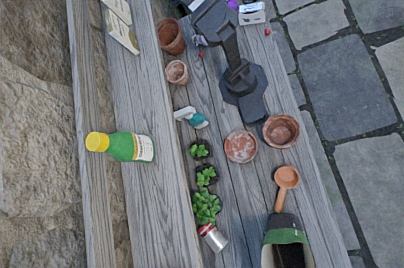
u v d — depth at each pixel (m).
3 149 0.384
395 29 1.484
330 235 0.755
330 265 0.742
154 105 0.611
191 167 0.983
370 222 1.384
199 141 0.905
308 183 0.802
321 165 1.530
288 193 0.822
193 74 1.049
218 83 0.994
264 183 0.859
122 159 0.485
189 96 1.040
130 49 0.633
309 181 0.802
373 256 1.355
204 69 1.034
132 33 0.657
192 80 1.046
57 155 0.472
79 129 0.499
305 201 0.798
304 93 1.640
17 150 0.403
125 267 0.562
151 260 0.546
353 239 1.403
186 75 0.997
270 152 0.867
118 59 0.687
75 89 0.524
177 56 1.099
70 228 0.465
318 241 0.765
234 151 0.914
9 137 0.398
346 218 1.433
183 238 0.523
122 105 0.654
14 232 0.371
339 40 1.603
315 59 1.645
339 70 1.574
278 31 1.781
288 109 0.866
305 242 0.498
